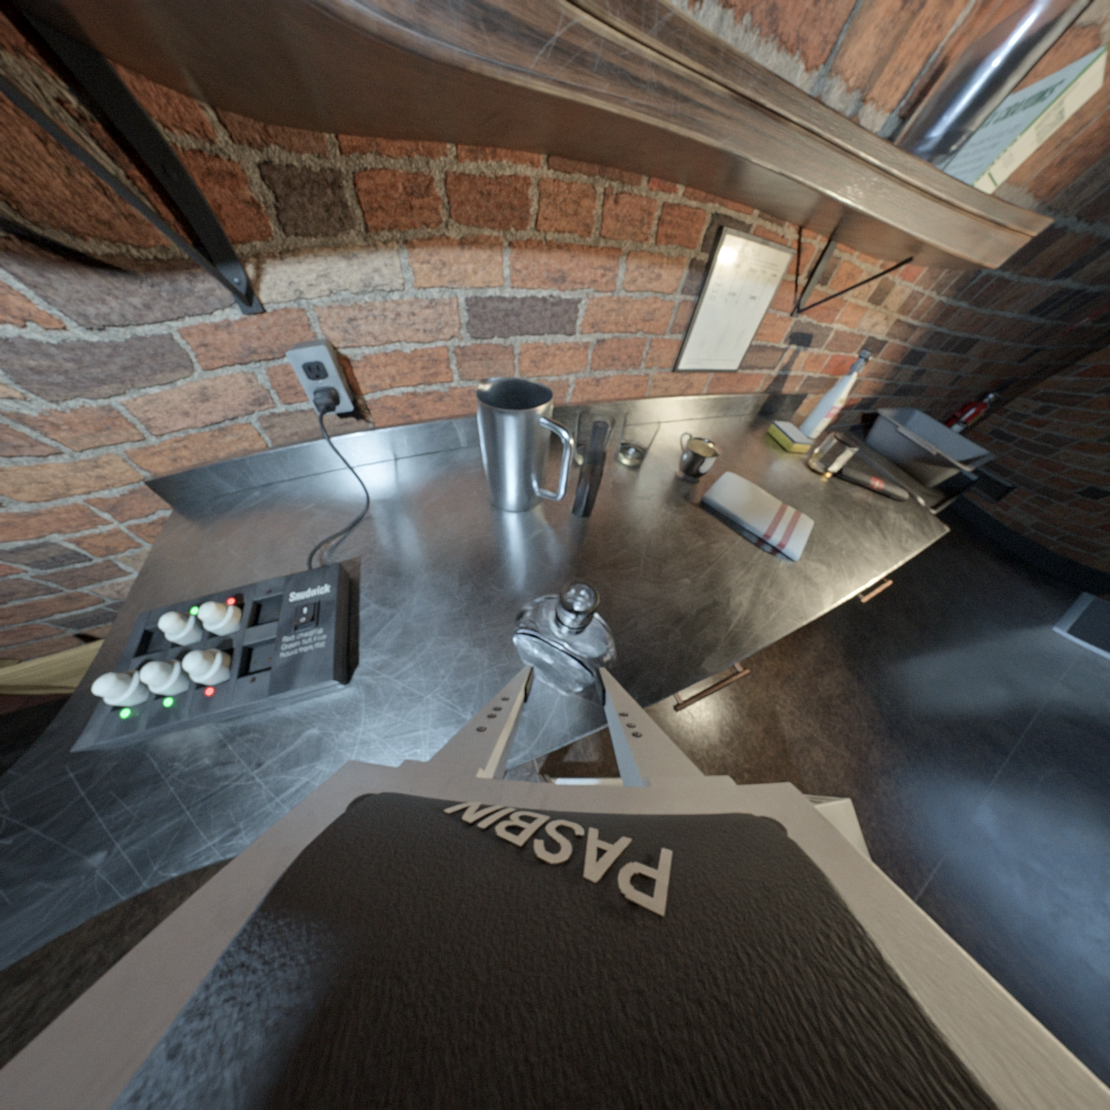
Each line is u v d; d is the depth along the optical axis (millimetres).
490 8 128
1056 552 1820
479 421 391
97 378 300
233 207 247
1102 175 584
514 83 147
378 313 391
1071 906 788
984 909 755
